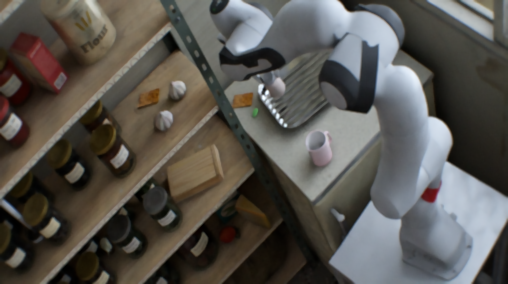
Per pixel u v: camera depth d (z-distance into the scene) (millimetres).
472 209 1527
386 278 1524
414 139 1122
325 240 1903
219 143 1916
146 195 1746
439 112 1956
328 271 2399
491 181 1926
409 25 1751
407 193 1221
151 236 1822
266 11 1376
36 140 1302
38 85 1402
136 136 1630
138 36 1352
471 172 2028
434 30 1638
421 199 1344
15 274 1536
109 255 1846
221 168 1851
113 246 1831
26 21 1418
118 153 1499
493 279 1880
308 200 1703
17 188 1522
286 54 1207
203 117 1570
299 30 1116
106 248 1775
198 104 1601
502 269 1764
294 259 2365
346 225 1676
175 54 1752
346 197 1714
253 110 1851
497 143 1724
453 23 1538
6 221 1550
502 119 1609
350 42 1058
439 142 1254
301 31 1112
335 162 1647
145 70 1748
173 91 1618
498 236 1461
